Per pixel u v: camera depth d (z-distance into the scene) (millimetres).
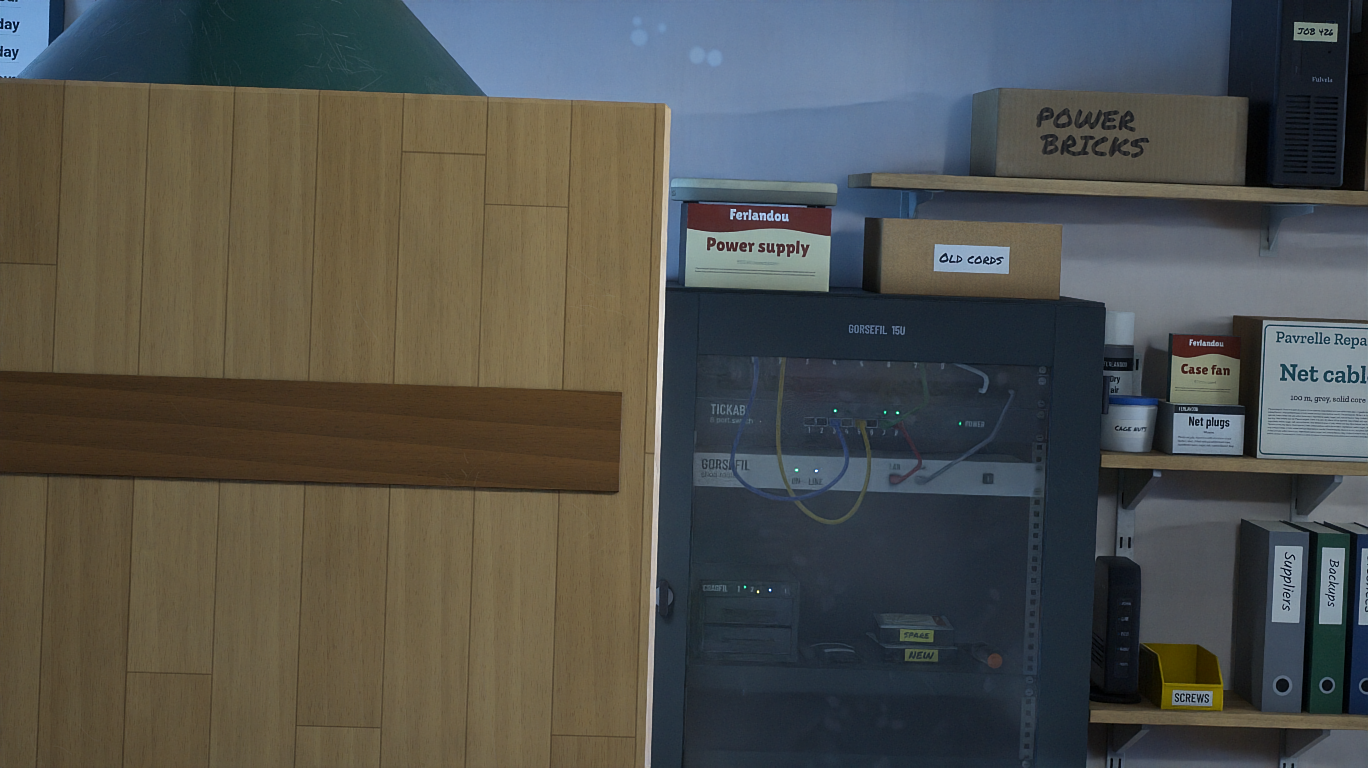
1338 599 4593
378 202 1664
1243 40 4658
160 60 1829
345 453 1654
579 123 1672
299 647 1650
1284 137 4456
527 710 1655
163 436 1649
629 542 1662
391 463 1656
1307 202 4489
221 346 1655
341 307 1660
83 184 1655
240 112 1662
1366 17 4573
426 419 1658
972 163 4698
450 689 1653
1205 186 4480
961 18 4750
